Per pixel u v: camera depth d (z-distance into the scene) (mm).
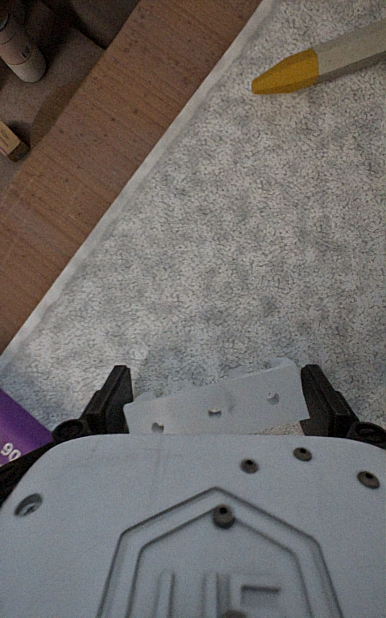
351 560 58
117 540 62
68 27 836
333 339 163
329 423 116
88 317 173
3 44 720
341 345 162
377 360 161
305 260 165
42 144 181
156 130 176
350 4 166
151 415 130
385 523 64
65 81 833
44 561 60
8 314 180
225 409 128
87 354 172
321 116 166
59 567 59
